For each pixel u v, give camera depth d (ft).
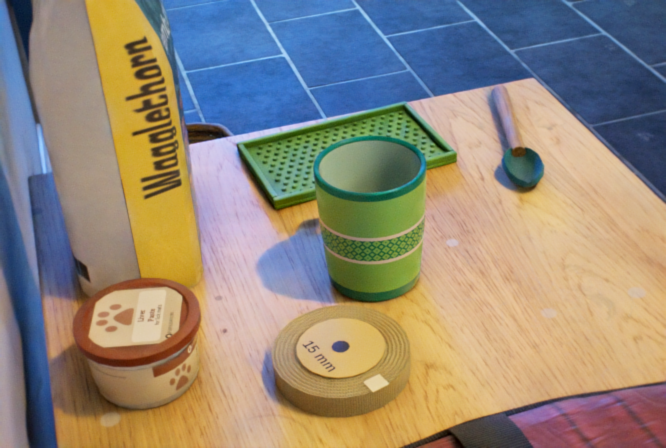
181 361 2.506
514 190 3.240
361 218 2.649
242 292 2.895
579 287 2.834
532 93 3.748
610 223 3.069
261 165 3.411
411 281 2.836
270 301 2.855
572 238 3.018
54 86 2.515
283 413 2.503
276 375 2.547
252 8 9.613
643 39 8.644
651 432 2.295
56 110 2.554
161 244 2.799
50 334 2.791
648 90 7.930
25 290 3.513
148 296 2.594
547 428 2.336
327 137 3.531
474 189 3.256
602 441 2.290
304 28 9.188
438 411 2.481
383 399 2.489
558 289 2.831
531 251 2.978
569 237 3.023
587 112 7.702
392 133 3.535
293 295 2.871
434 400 2.512
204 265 3.007
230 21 9.403
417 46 8.770
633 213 3.104
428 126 3.515
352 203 2.629
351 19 9.298
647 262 2.908
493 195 3.223
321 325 2.649
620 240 2.998
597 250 2.965
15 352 2.819
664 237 2.999
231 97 8.194
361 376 2.501
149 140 2.630
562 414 2.369
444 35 8.918
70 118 2.559
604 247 2.975
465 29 8.994
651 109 7.691
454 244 3.025
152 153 2.653
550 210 3.140
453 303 2.806
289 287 2.902
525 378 2.557
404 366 2.521
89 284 2.876
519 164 3.330
